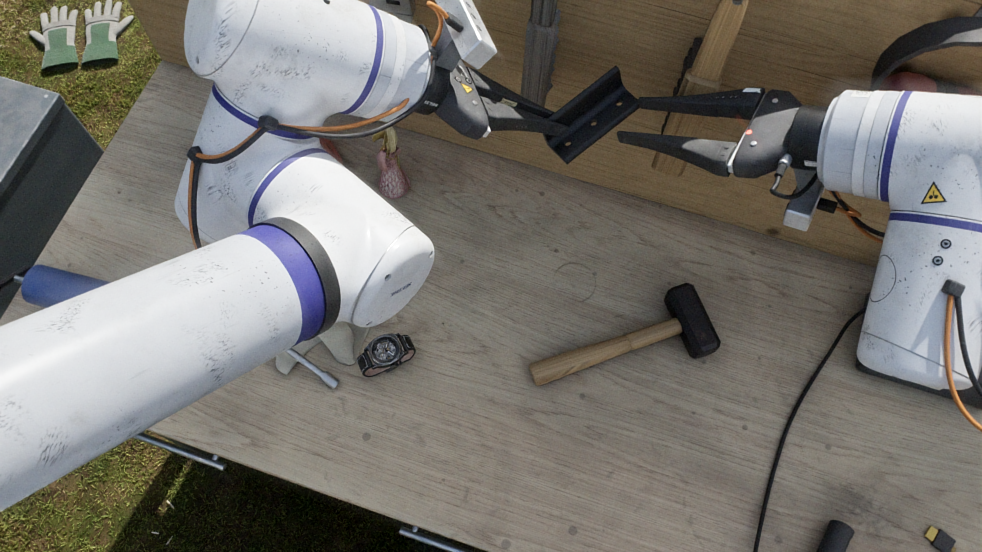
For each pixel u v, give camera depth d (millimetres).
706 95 783
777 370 1074
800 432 1039
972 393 1016
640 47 888
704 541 981
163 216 1156
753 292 1122
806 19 773
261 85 603
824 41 790
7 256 1561
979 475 1019
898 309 622
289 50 585
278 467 1009
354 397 1049
